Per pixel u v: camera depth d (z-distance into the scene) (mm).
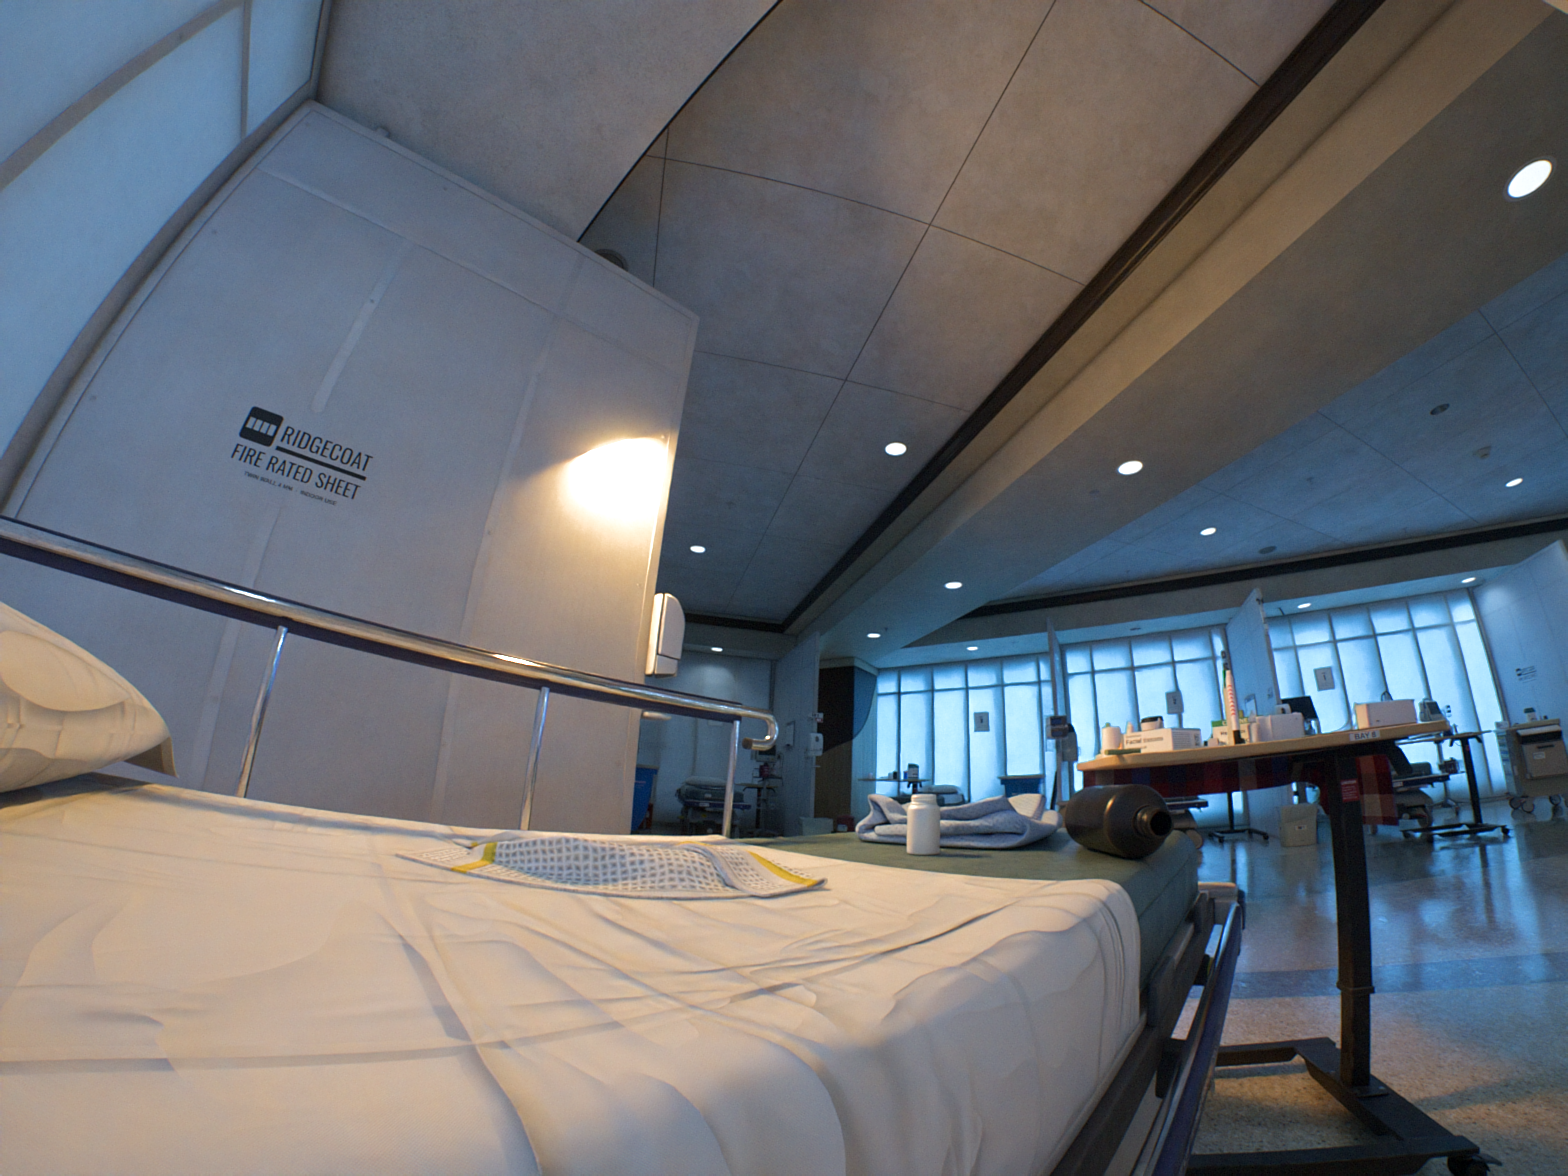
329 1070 97
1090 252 2364
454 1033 137
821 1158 125
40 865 138
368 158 1322
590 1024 164
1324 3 1054
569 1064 131
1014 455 3584
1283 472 3907
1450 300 1533
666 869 417
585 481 1748
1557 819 2425
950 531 4390
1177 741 914
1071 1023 251
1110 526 4061
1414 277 1504
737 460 4534
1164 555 5760
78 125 475
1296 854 3454
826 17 1493
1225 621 6308
